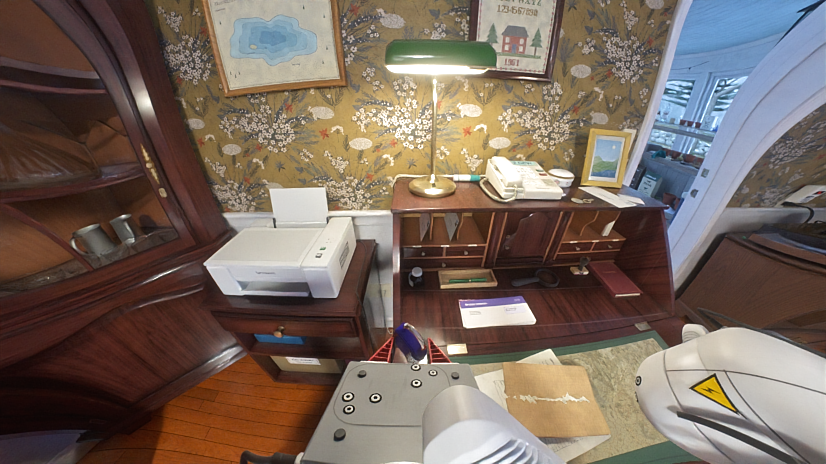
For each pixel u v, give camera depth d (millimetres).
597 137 686
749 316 866
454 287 693
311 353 797
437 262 754
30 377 496
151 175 590
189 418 795
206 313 852
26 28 487
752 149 791
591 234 763
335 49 611
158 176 607
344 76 644
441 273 745
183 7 513
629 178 858
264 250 635
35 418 537
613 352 474
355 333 676
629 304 601
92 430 626
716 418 87
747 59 1658
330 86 669
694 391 97
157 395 743
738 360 87
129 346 637
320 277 601
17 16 476
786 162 826
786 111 706
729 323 942
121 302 596
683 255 1173
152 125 562
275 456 91
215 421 808
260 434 797
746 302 879
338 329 658
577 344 506
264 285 658
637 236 685
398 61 399
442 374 146
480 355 498
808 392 74
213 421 806
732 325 928
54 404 537
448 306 631
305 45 600
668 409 106
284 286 658
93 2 395
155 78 540
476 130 764
